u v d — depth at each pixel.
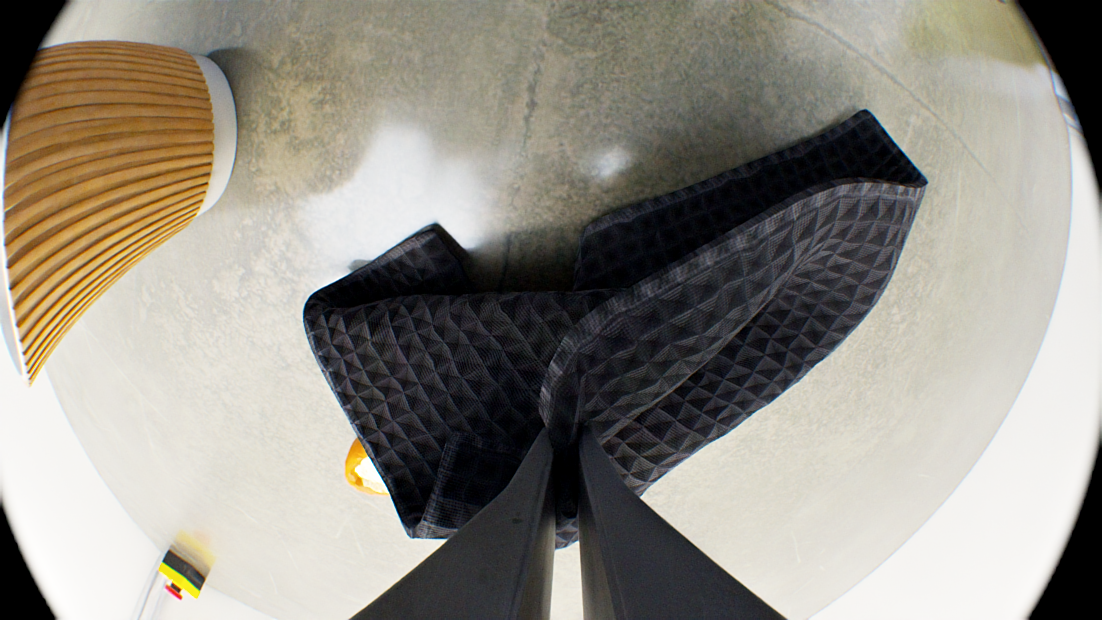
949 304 0.133
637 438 0.106
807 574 0.283
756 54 0.094
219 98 0.091
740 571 0.257
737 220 0.111
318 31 0.091
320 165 0.114
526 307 0.104
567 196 0.120
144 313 0.145
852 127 0.097
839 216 0.064
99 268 0.055
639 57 0.098
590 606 0.053
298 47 0.093
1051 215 0.088
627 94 0.104
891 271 0.074
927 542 0.255
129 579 0.288
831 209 0.063
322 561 0.263
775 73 0.096
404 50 0.097
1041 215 0.093
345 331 0.108
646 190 0.118
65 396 0.208
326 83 0.101
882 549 0.286
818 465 0.188
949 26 0.064
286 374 0.159
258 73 0.096
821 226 0.066
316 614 0.372
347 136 0.110
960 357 0.151
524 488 0.060
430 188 0.119
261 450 0.190
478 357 0.104
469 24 0.094
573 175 0.117
